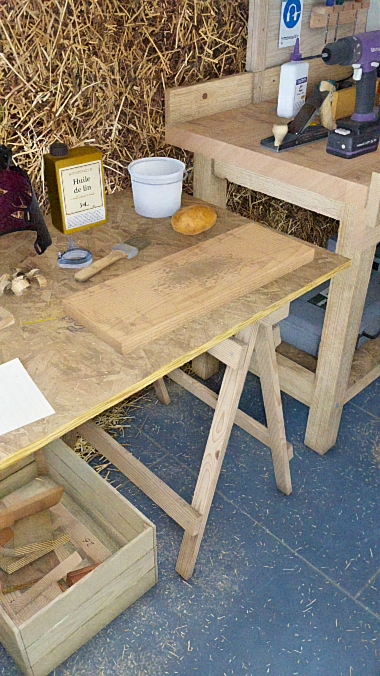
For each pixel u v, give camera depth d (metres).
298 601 1.418
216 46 1.634
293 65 1.564
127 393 0.912
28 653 1.190
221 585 1.452
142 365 0.952
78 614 1.261
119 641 1.338
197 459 1.791
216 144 1.492
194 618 1.383
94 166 1.307
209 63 1.663
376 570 1.485
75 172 1.286
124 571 1.323
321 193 1.322
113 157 1.626
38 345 0.996
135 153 1.620
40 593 1.340
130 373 0.935
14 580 1.381
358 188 1.249
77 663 1.298
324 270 1.209
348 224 1.398
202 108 1.642
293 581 1.461
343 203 1.385
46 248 1.273
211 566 1.495
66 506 1.636
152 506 1.647
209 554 1.523
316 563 1.501
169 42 1.541
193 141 1.547
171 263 1.176
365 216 1.269
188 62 1.615
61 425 0.839
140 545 1.321
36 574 1.394
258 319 1.090
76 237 1.333
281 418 1.431
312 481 1.721
